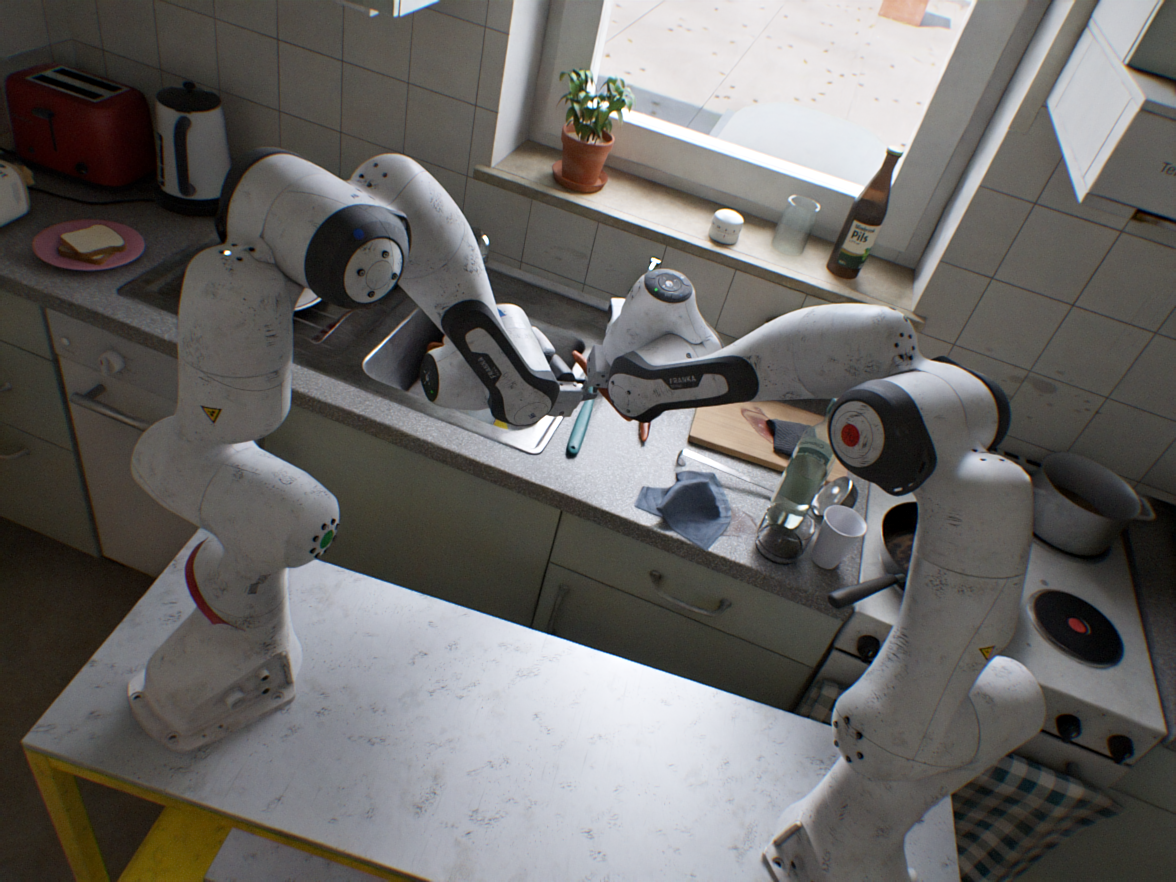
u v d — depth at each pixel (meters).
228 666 1.105
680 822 1.166
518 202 1.840
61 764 1.091
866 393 0.873
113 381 1.689
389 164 0.907
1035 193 1.508
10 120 1.825
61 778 1.139
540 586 1.613
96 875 1.326
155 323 1.569
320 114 1.873
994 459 0.865
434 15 1.671
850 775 1.031
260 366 0.861
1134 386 1.642
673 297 1.194
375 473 1.583
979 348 1.697
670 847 1.138
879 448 0.861
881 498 1.623
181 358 0.863
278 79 1.858
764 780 1.239
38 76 1.807
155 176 1.933
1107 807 1.370
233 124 1.959
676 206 1.857
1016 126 1.467
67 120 1.773
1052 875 1.610
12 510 2.075
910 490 0.875
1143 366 1.615
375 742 1.165
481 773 1.162
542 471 1.478
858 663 1.446
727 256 1.733
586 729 1.244
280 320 0.857
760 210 1.894
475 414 1.782
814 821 1.098
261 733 1.143
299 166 0.858
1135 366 1.620
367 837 1.071
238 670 1.112
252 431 0.902
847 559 1.464
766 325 1.060
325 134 1.897
